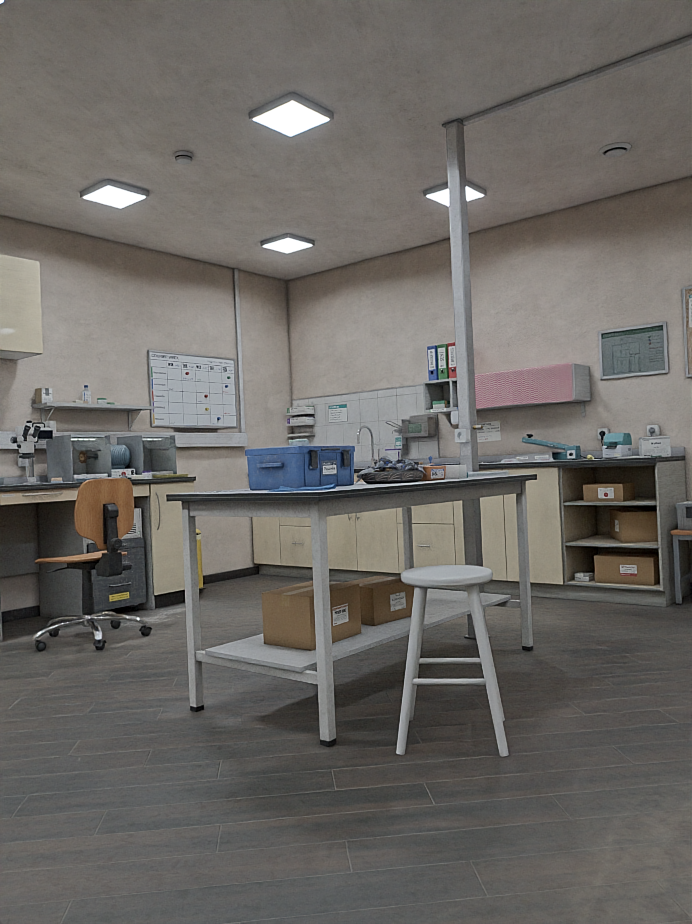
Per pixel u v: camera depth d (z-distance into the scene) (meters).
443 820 1.985
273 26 3.057
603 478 5.325
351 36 3.153
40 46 3.127
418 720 2.761
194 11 2.935
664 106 3.917
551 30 3.173
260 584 6.173
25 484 4.684
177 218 5.318
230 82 3.484
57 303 5.392
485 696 3.006
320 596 2.540
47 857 1.882
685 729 2.557
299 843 1.897
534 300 5.635
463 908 1.592
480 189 4.961
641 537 4.789
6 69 3.291
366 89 3.604
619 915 1.544
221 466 6.513
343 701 3.021
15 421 5.125
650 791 2.102
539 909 1.576
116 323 5.760
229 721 2.841
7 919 1.624
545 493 4.988
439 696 3.032
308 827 1.979
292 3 2.911
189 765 2.432
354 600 3.053
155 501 5.243
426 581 2.460
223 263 6.526
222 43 3.163
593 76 3.524
